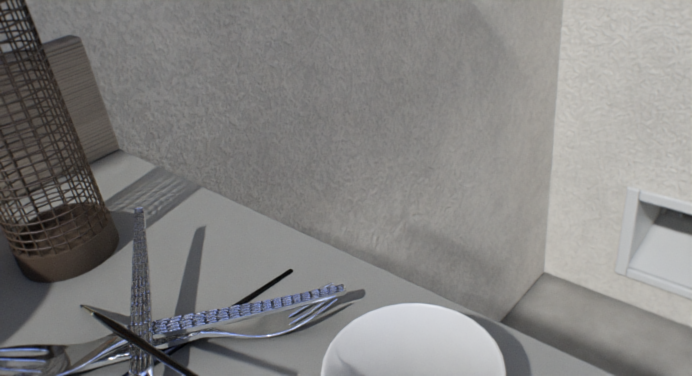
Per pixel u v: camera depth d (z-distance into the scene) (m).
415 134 1.002
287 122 0.776
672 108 1.227
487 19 1.069
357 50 0.837
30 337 0.357
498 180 1.286
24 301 0.388
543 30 1.245
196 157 0.685
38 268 0.395
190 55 0.642
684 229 1.510
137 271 0.346
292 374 0.308
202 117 0.676
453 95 1.056
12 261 0.429
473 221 1.252
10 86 0.482
